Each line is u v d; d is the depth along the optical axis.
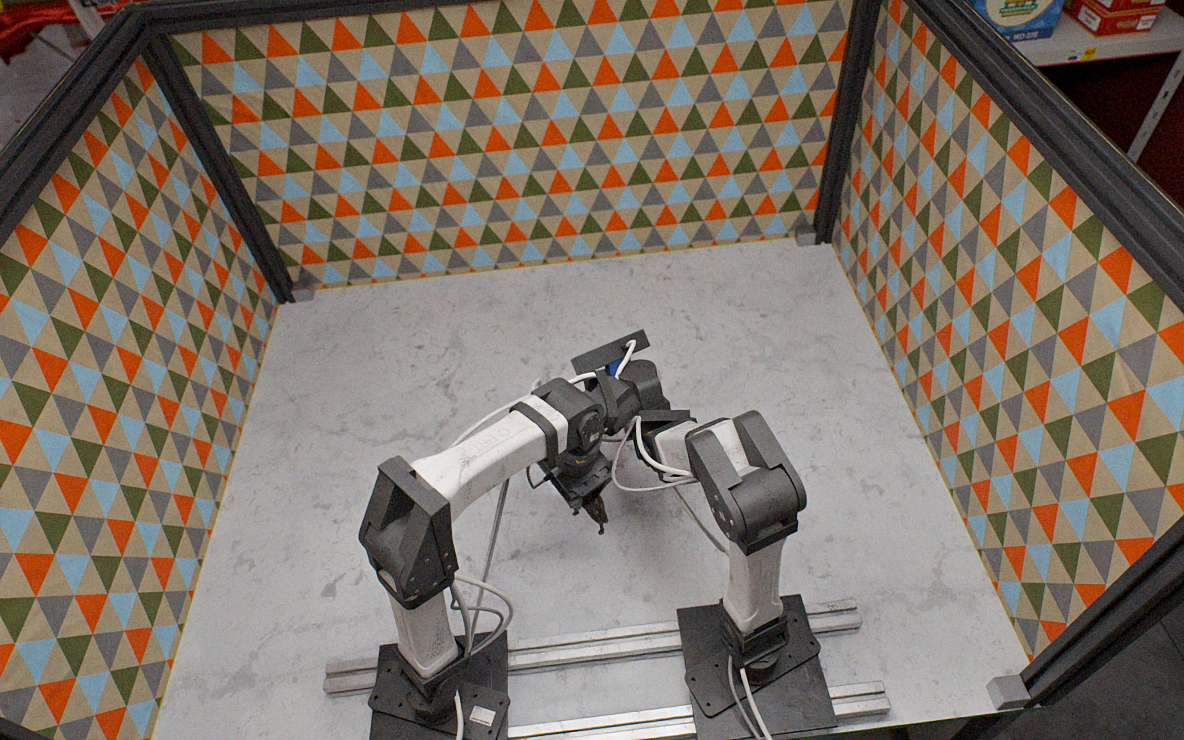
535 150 1.527
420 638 0.878
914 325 1.348
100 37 1.157
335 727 1.089
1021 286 1.002
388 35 1.325
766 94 1.484
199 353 1.348
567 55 1.384
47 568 0.932
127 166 1.195
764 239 1.767
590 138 1.519
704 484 0.819
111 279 1.122
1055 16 1.545
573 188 1.606
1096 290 0.855
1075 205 0.875
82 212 1.074
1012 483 1.081
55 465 0.966
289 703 1.116
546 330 1.612
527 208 1.633
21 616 0.884
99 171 1.123
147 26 1.237
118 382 1.111
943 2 1.063
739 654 0.977
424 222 1.634
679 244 1.753
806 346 1.535
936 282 1.244
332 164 1.505
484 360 1.563
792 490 0.790
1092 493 0.904
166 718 1.112
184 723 1.106
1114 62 1.879
